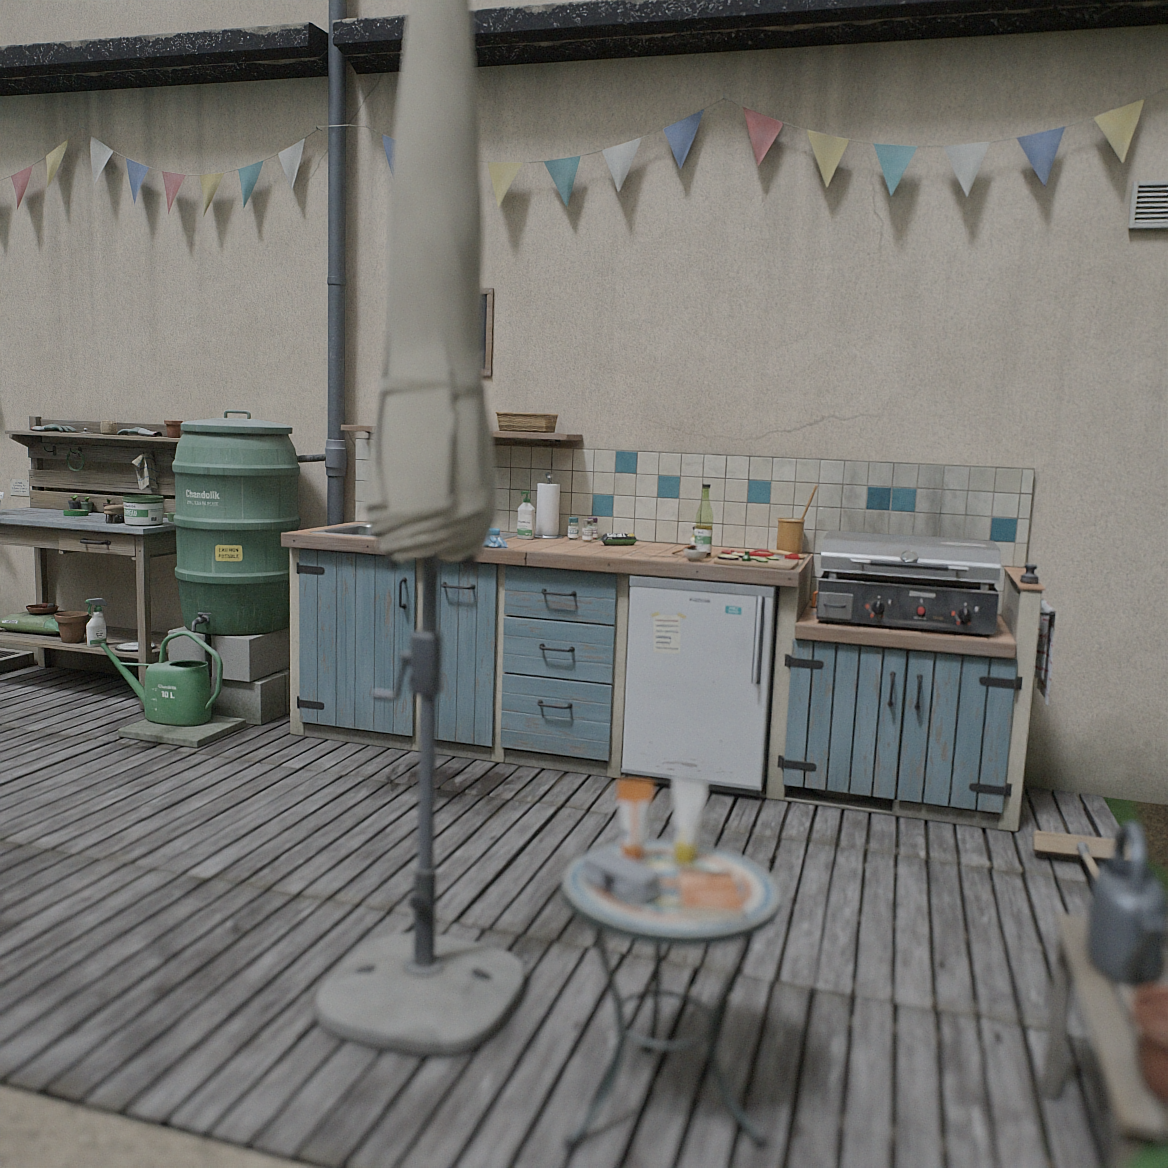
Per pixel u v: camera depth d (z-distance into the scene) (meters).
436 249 2.224
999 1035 2.521
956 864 3.522
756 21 4.136
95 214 5.292
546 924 2.990
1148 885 2.025
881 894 3.268
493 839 3.582
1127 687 4.209
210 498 4.619
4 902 2.996
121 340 5.344
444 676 4.377
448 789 4.051
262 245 5.050
